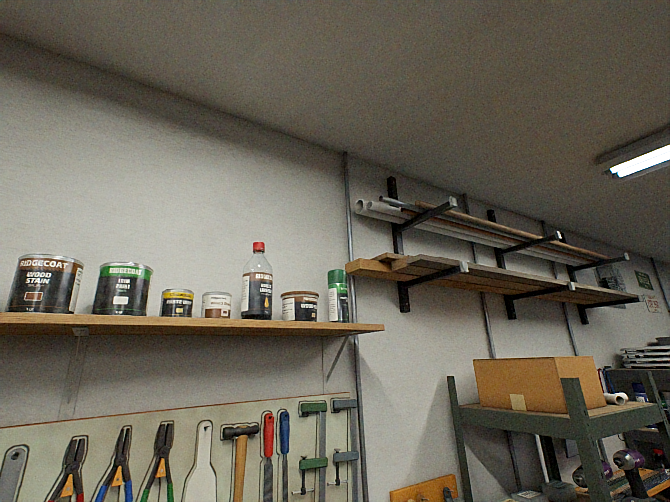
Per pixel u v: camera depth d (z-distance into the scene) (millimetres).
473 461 1389
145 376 876
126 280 762
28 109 911
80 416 790
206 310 864
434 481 1238
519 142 1467
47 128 921
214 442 901
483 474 1398
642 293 2952
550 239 1691
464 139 1430
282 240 1206
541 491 1485
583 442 993
